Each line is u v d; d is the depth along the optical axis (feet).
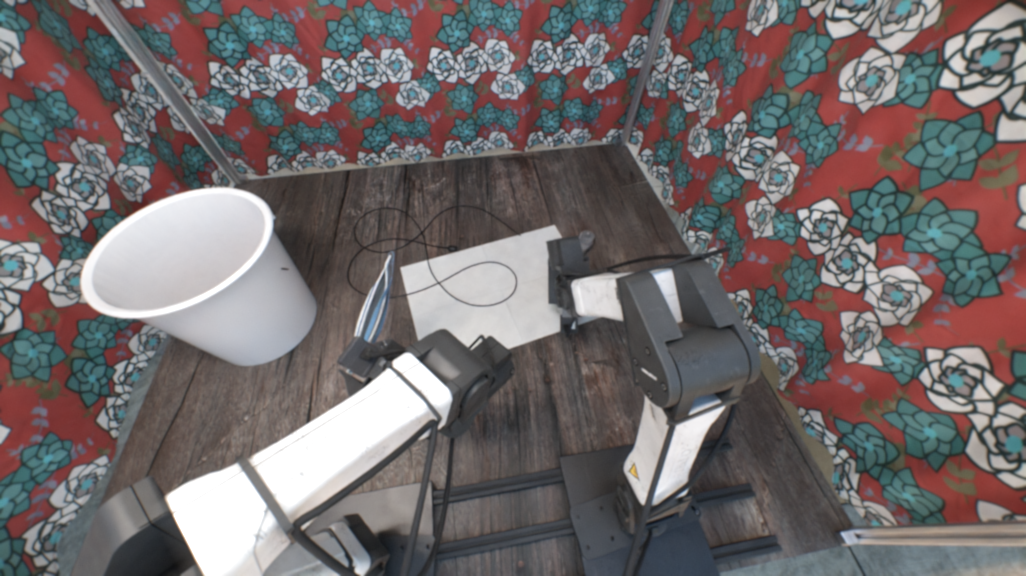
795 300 2.166
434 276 2.885
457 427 1.311
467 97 3.331
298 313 2.442
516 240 3.128
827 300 1.976
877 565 3.905
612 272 1.855
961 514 1.521
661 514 1.489
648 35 3.179
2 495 1.676
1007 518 1.383
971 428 1.489
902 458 1.731
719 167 2.658
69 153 2.136
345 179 3.605
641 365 1.144
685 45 2.848
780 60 2.090
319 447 0.838
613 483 1.978
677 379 1.008
